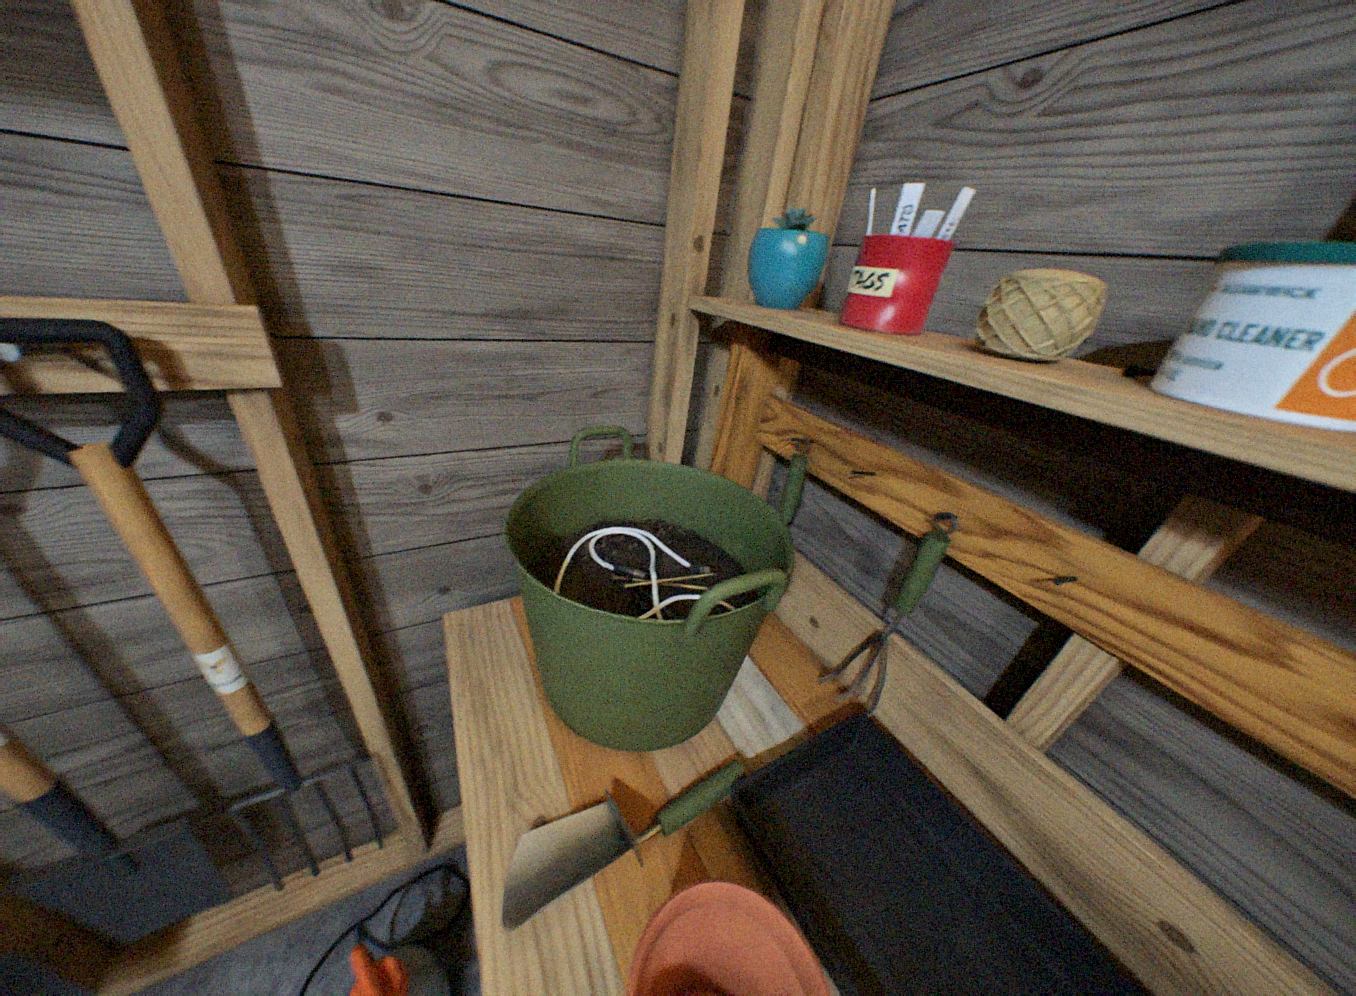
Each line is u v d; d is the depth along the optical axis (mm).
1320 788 382
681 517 770
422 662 934
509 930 423
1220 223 385
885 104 627
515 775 546
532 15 535
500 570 909
